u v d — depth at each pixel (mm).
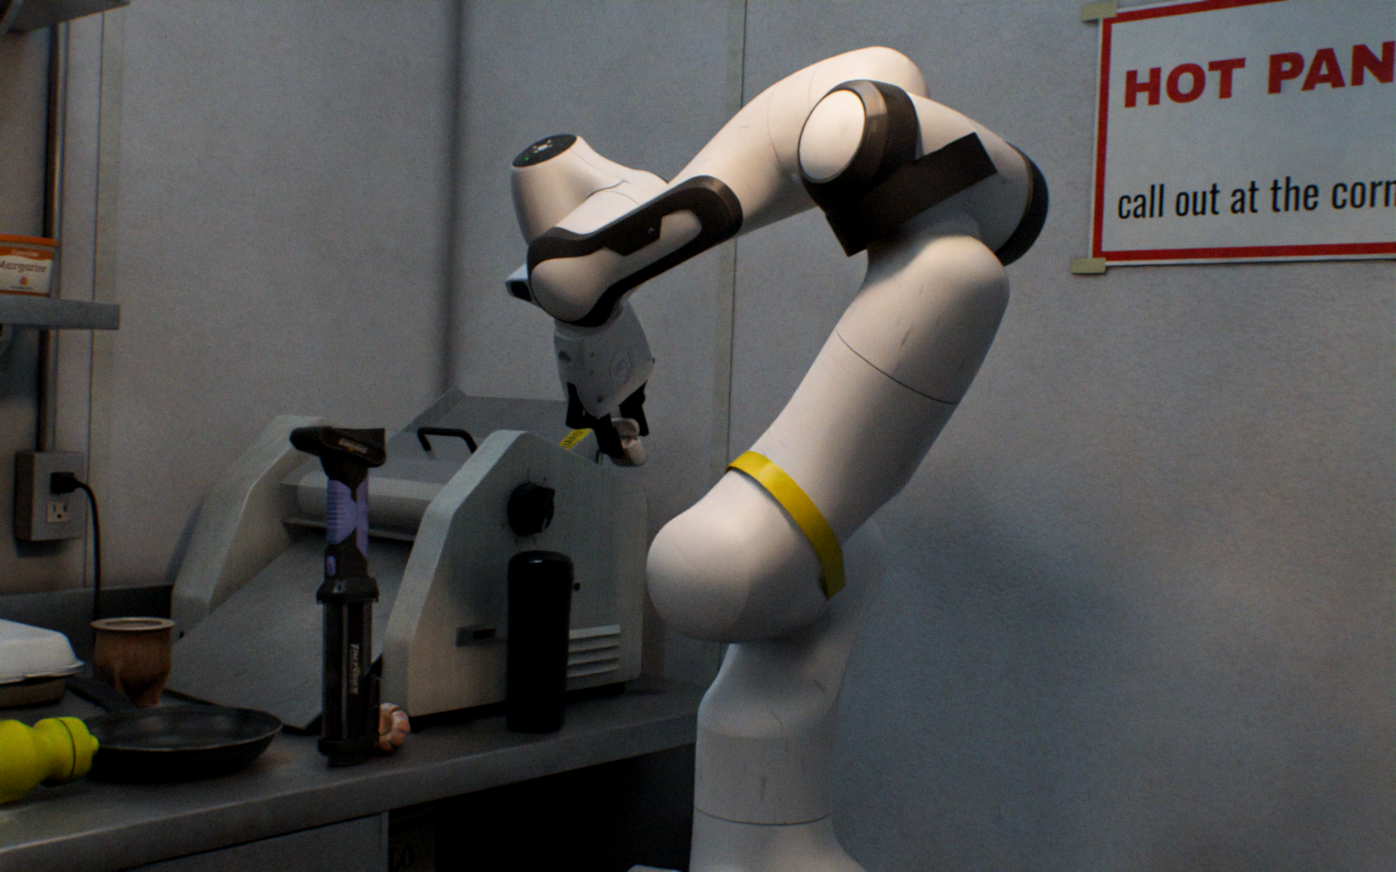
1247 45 1698
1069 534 1835
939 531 1953
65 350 2080
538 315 2438
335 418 2418
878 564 1268
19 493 2024
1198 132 1733
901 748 1986
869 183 1102
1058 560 1844
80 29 2076
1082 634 1823
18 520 2025
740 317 2169
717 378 2192
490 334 2512
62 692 1838
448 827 2566
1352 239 1623
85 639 2091
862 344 1122
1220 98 1717
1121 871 1787
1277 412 1676
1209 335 1726
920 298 1102
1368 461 1613
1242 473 1700
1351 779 1620
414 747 1685
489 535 1838
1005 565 1891
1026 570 1872
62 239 2070
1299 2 1662
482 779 1669
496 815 2489
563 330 1591
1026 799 1868
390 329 2492
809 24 2096
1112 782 1796
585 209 1440
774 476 1140
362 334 2450
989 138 1168
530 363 2449
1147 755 1768
